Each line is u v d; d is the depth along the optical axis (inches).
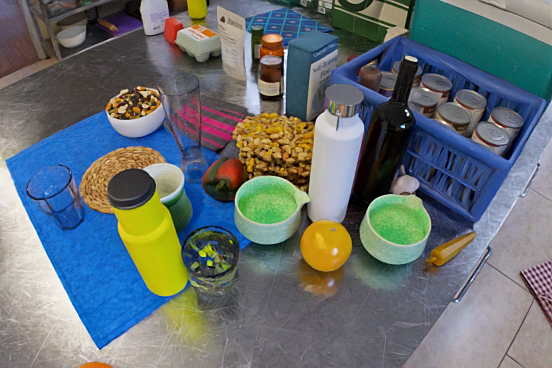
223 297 23.46
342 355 20.80
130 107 32.30
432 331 56.36
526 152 33.51
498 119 29.36
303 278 24.46
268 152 27.41
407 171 29.75
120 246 25.87
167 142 33.85
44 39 119.89
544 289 59.60
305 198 25.67
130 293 23.31
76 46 111.28
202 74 42.67
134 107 32.47
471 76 32.16
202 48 43.13
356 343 21.30
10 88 42.14
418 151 28.87
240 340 21.48
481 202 25.58
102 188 29.46
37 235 26.33
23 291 23.14
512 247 67.28
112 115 32.04
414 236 25.92
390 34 40.51
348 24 50.65
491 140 27.35
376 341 21.35
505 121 29.17
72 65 45.44
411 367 52.44
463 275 24.34
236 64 40.31
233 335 21.70
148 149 32.74
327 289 23.88
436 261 24.65
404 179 27.88
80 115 37.39
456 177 26.43
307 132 30.49
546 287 59.85
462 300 59.97
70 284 23.57
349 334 21.71
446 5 33.58
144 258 19.45
